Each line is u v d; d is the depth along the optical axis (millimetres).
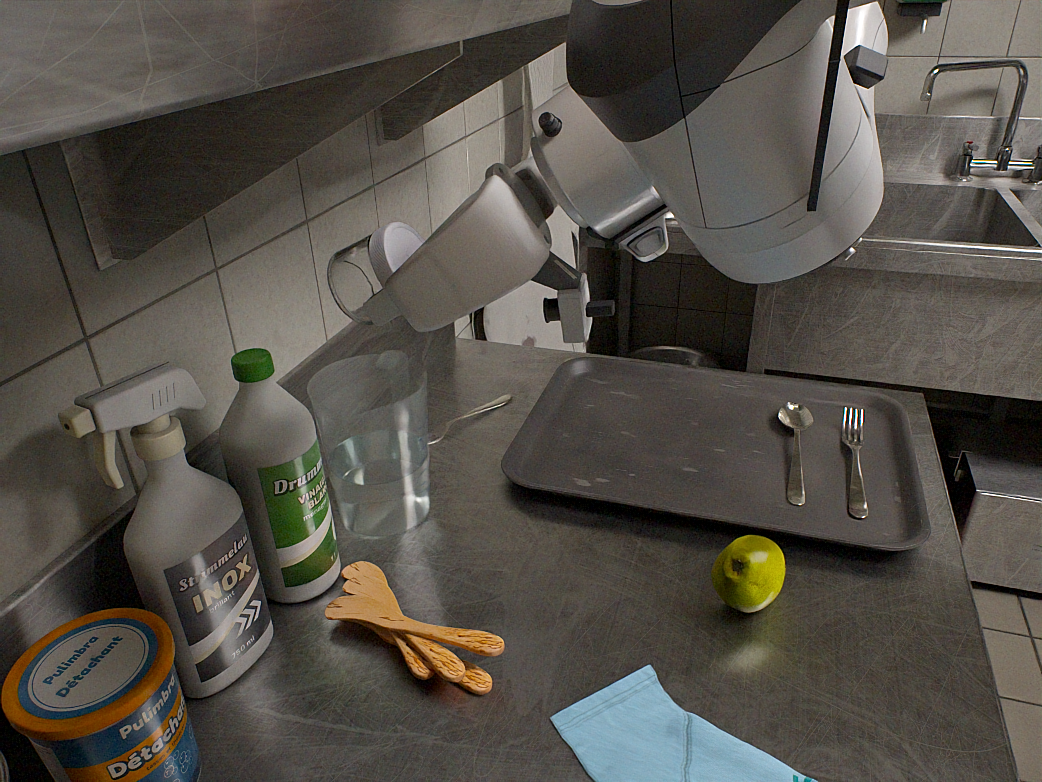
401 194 1026
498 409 1041
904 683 634
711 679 643
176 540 567
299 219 813
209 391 714
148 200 548
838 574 748
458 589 744
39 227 526
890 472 886
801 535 772
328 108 471
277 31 215
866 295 1651
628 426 988
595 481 886
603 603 722
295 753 593
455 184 1192
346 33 248
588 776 570
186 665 615
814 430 968
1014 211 1762
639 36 278
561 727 604
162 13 176
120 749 494
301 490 678
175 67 182
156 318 640
